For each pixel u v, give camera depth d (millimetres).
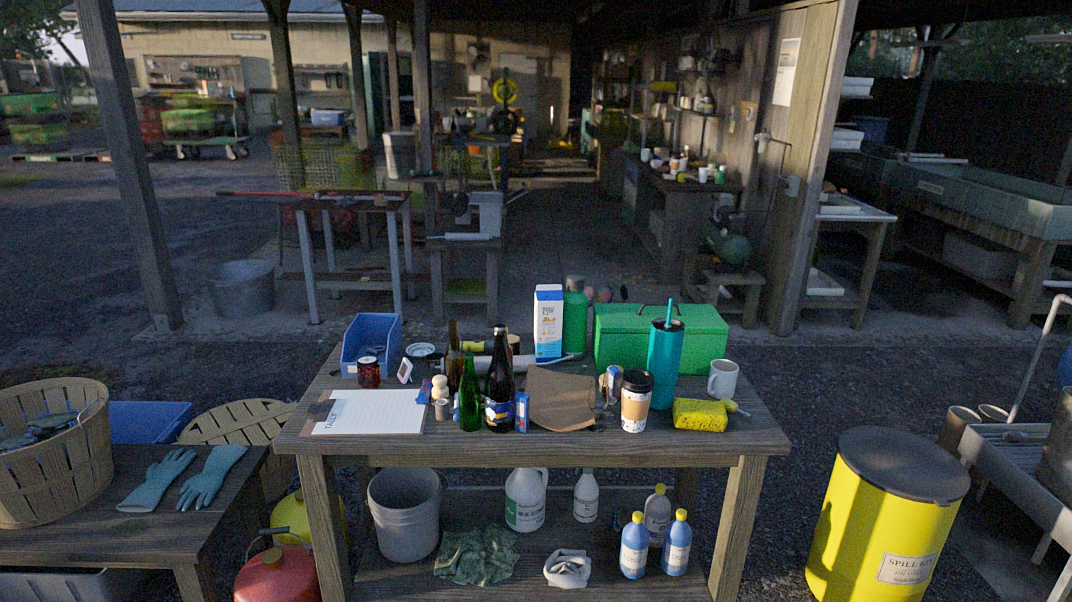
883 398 3286
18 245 5582
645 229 5922
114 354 3561
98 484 1813
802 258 3778
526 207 7511
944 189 4872
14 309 4156
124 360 3493
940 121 9158
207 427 2371
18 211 6835
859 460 1822
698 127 5832
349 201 3769
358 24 8098
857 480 1781
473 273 5103
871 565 1803
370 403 1609
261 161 10517
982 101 8289
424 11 4697
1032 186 4757
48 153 10246
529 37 13834
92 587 1773
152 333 3848
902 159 5577
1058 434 1895
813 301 4055
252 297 4090
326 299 4473
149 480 1868
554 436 1495
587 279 5026
